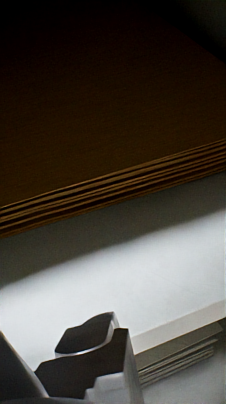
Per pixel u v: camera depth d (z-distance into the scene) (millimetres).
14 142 339
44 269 289
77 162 316
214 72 396
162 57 421
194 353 452
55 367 116
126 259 291
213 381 453
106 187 314
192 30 495
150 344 263
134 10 506
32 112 367
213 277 276
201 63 409
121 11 506
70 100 377
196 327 271
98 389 103
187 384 452
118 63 418
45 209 311
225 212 315
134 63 417
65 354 125
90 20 494
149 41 447
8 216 300
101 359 115
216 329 454
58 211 312
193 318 264
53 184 300
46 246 303
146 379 442
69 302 270
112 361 112
